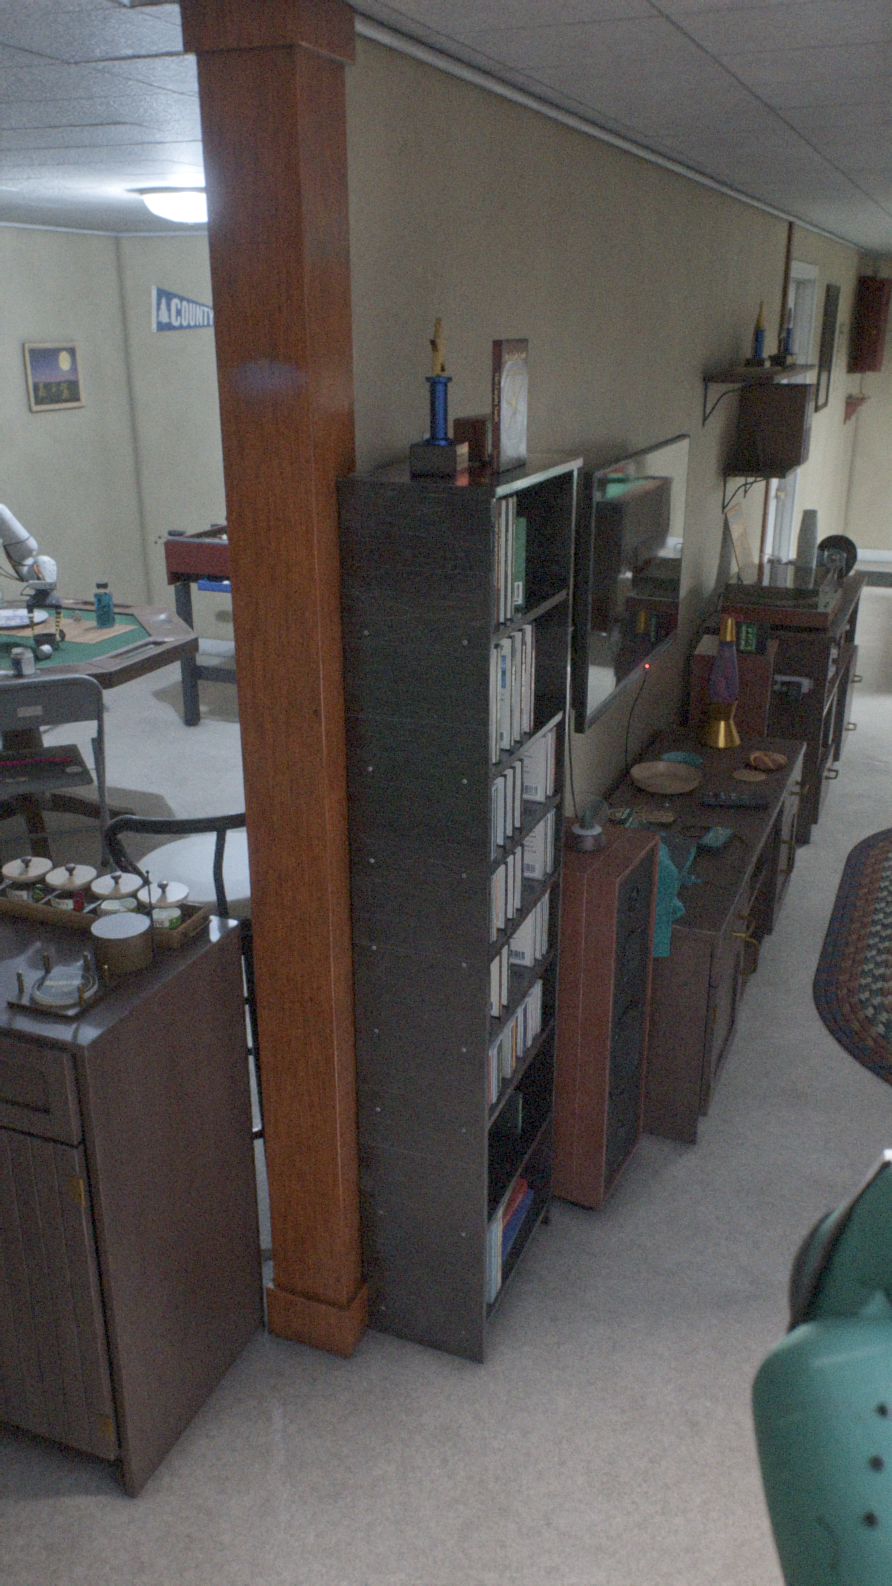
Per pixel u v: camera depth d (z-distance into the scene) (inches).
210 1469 84.16
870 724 235.80
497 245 93.78
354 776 79.83
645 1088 116.59
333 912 81.03
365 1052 86.88
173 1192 81.28
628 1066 108.90
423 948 82.22
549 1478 83.49
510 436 76.77
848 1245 25.31
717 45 77.82
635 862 99.32
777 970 147.55
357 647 76.70
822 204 193.08
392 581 74.38
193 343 260.77
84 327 253.75
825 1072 127.79
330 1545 79.03
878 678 265.46
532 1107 102.59
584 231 112.60
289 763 78.01
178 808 195.77
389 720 77.55
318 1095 86.09
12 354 236.13
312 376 69.42
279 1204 90.87
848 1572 20.59
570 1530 79.99
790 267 219.63
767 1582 76.84
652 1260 102.47
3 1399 82.64
